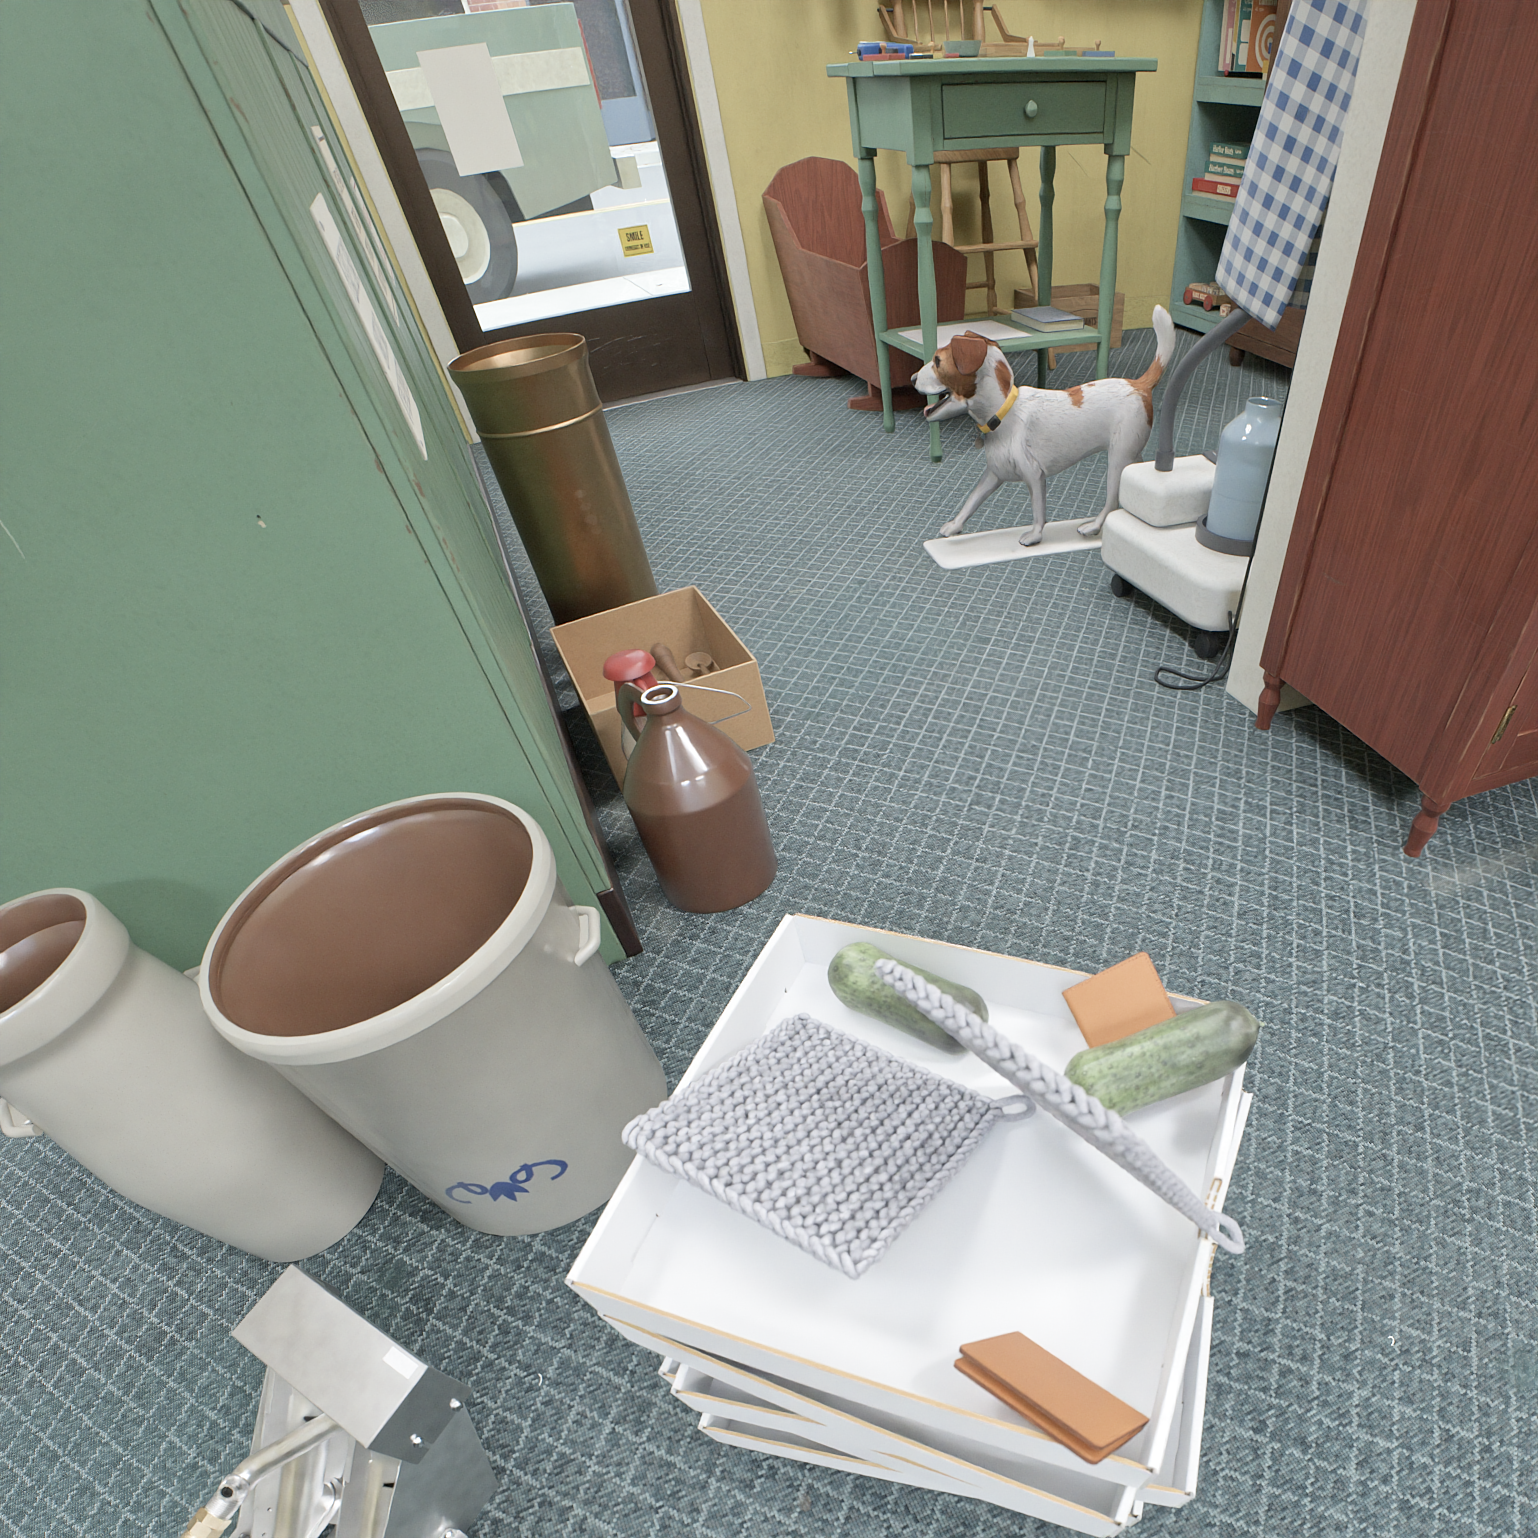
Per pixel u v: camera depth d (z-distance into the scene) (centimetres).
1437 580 86.6
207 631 55.3
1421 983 98.6
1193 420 212.6
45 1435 72.9
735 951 102.6
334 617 59.0
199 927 72.5
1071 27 197.6
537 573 125.9
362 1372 57.3
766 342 236.9
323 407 48.6
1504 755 97.5
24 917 57.2
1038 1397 44.9
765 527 173.6
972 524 170.8
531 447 107.0
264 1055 54.7
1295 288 98.3
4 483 43.4
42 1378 75.9
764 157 198.5
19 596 47.9
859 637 143.5
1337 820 114.6
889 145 145.3
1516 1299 78.1
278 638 58.1
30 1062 53.0
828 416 218.4
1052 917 104.3
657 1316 48.9
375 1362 57.7
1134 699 130.8
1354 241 76.4
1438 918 104.5
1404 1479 70.1
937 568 158.6
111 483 46.1
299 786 67.7
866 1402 50.5
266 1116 69.4
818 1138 54.3
